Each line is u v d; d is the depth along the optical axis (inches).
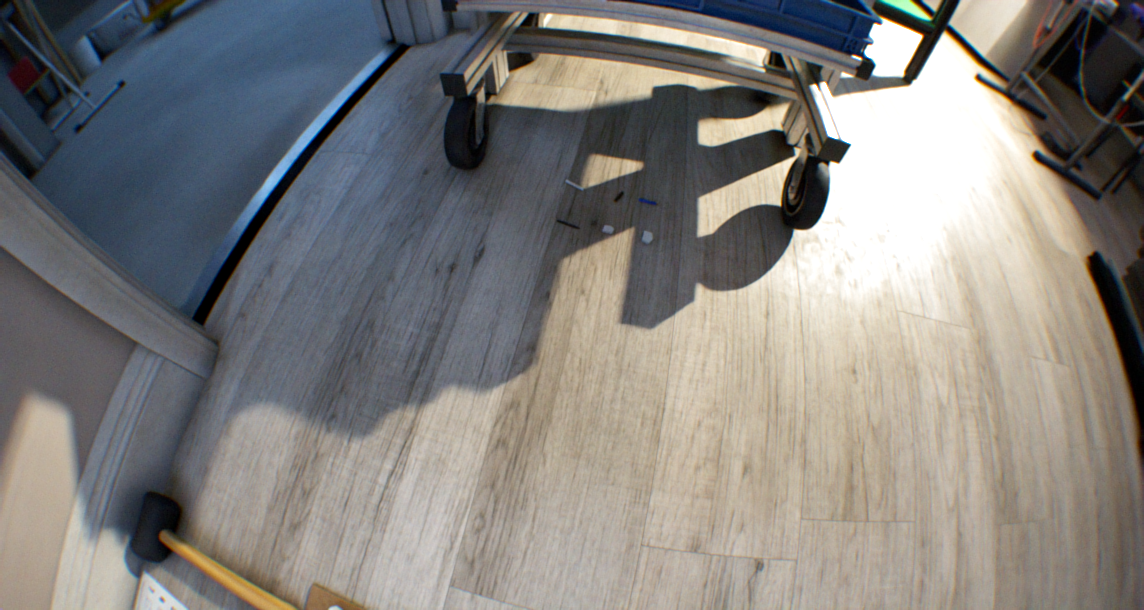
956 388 18.82
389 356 20.45
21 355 7.84
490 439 18.38
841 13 14.98
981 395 18.40
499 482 17.35
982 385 18.74
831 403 18.94
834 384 19.48
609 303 22.14
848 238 24.79
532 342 20.96
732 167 27.96
